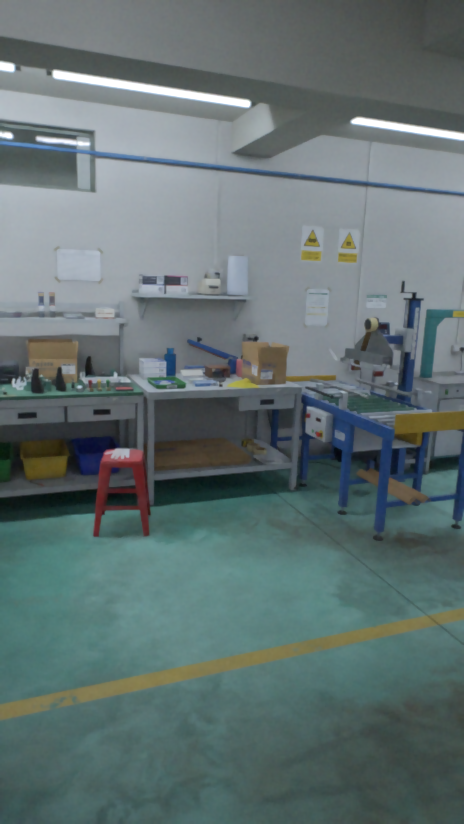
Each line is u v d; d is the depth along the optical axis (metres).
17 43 1.859
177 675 2.216
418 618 2.657
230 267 4.296
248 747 1.884
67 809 1.642
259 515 3.776
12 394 3.455
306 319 4.784
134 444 4.491
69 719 1.977
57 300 4.065
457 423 3.464
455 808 1.688
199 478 4.448
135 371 4.371
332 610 2.698
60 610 2.621
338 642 2.457
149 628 2.509
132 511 3.770
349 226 4.743
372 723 2.006
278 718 2.014
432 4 2.247
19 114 3.740
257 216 4.449
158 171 4.120
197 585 2.878
